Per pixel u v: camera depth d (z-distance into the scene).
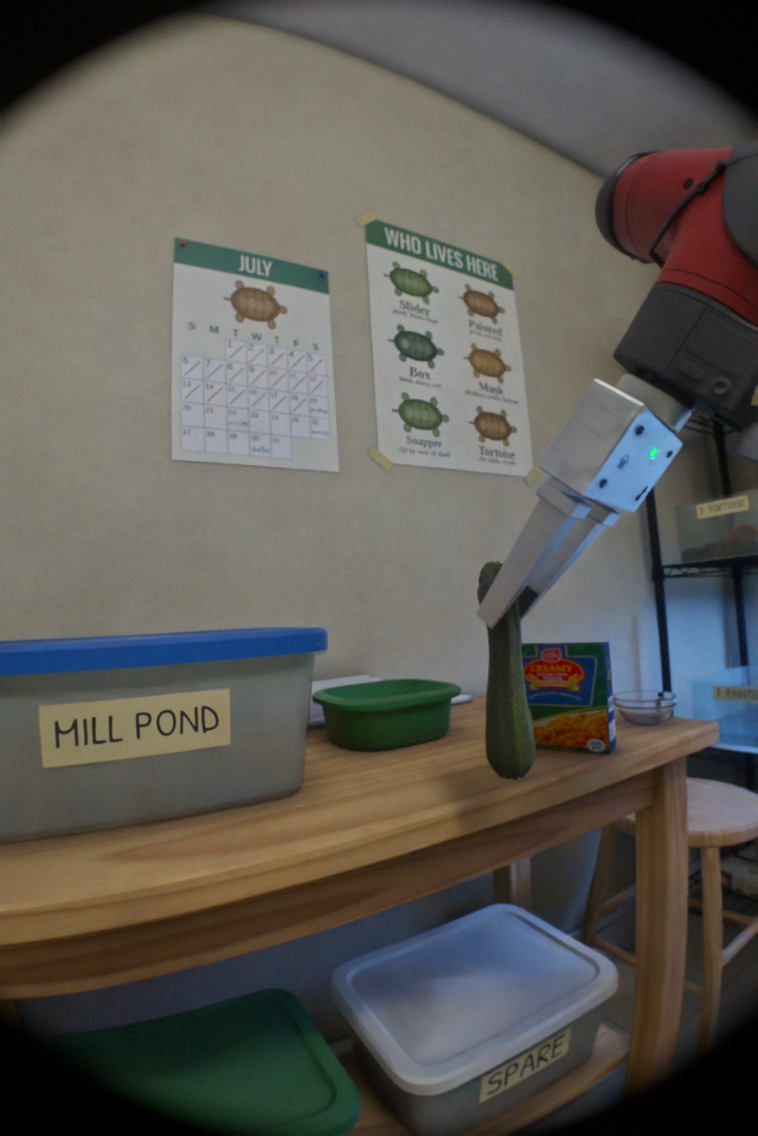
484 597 0.409
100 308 0.794
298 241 0.980
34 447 0.732
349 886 0.454
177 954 0.379
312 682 0.859
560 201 1.406
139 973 0.363
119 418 0.795
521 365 1.232
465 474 1.114
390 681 0.826
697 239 0.279
